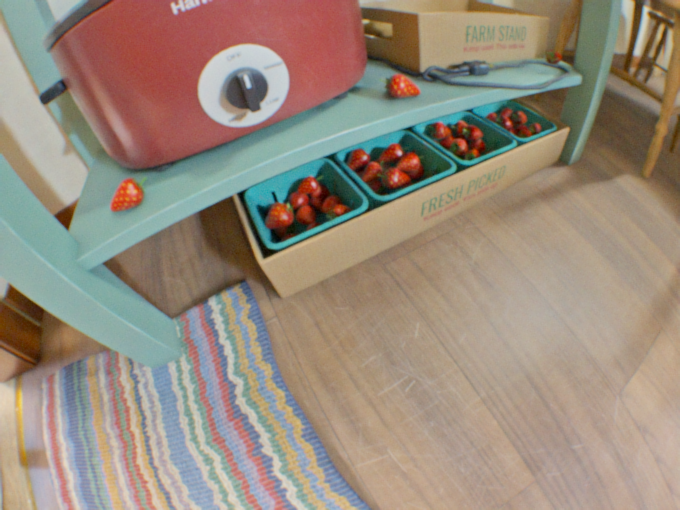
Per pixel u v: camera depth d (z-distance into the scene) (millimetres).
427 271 375
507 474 202
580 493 155
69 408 291
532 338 291
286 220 370
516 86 276
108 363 335
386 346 323
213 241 468
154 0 126
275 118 244
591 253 339
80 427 273
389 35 355
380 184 417
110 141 219
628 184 407
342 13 210
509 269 354
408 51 310
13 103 266
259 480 234
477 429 244
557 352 272
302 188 411
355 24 234
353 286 379
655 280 279
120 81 167
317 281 388
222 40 172
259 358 323
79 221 243
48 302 184
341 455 252
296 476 231
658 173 411
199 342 345
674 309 239
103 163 322
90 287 213
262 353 326
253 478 236
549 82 290
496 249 377
